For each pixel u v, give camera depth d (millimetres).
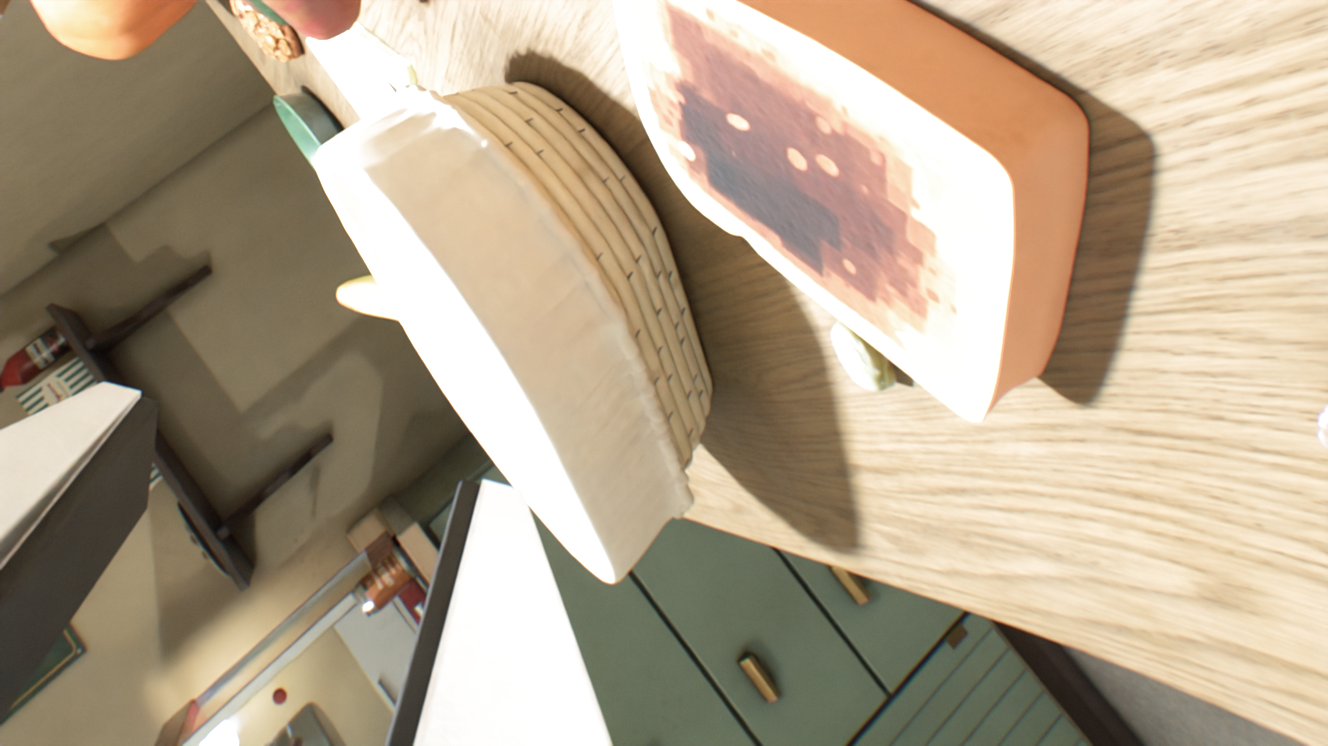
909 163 242
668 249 453
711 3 268
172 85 2224
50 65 1733
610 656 2117
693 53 293
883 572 483
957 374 280
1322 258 197
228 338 2744
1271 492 246
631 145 427
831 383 406
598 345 411
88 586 97
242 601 2595
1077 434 293
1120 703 2260
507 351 390
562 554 2153
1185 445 259
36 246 2534
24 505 87
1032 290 251
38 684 2490
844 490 462
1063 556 340
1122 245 235
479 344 587
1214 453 253
